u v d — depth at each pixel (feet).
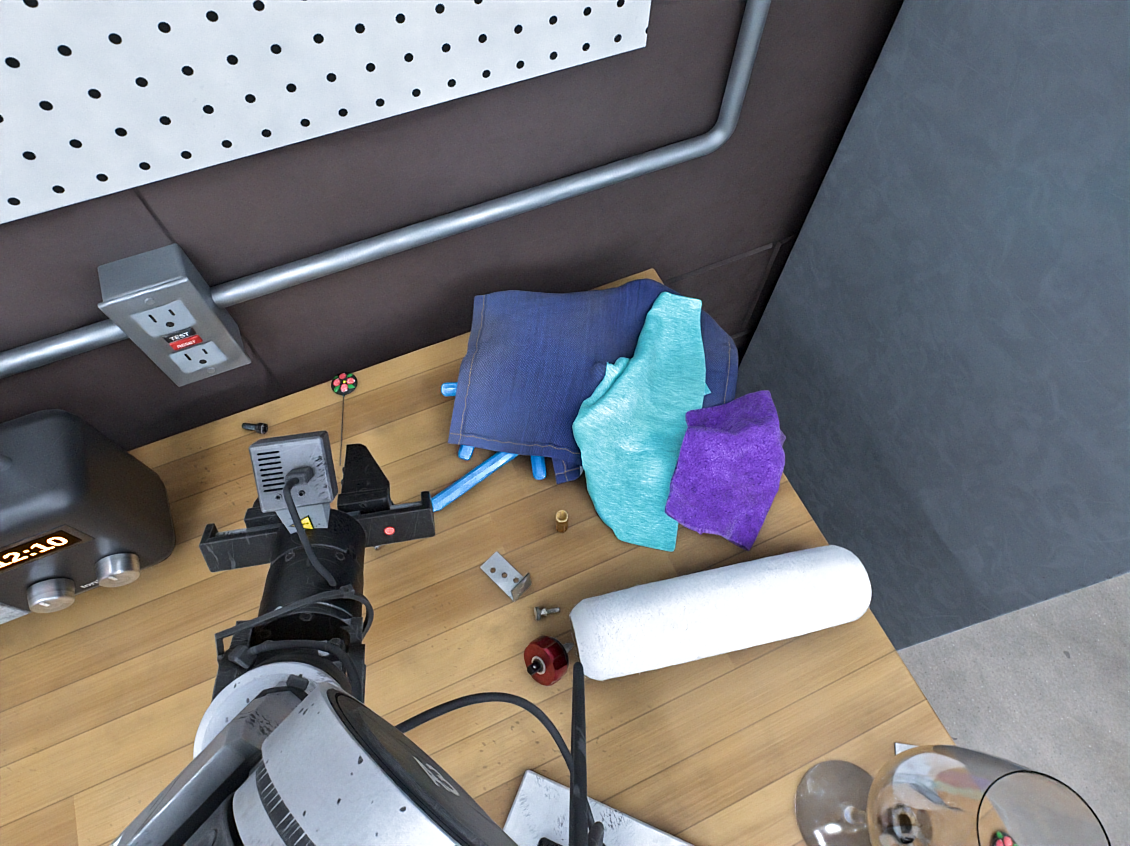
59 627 1.759
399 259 1.975
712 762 1.639
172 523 1.819
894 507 2.657
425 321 2.265
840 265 2.430
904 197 2.042
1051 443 1.874
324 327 2.084
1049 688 4.519
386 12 1.324
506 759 1.635
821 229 2.455
